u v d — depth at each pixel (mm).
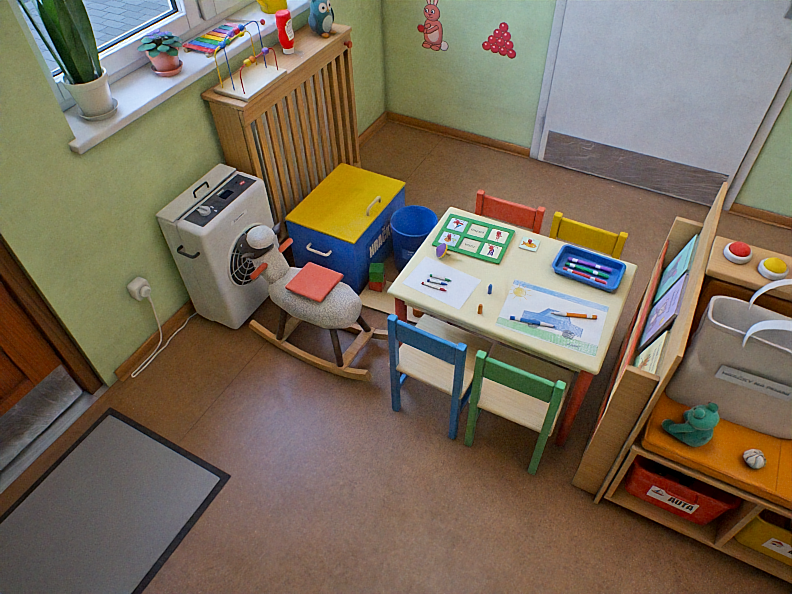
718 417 1433
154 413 2129
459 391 1798
